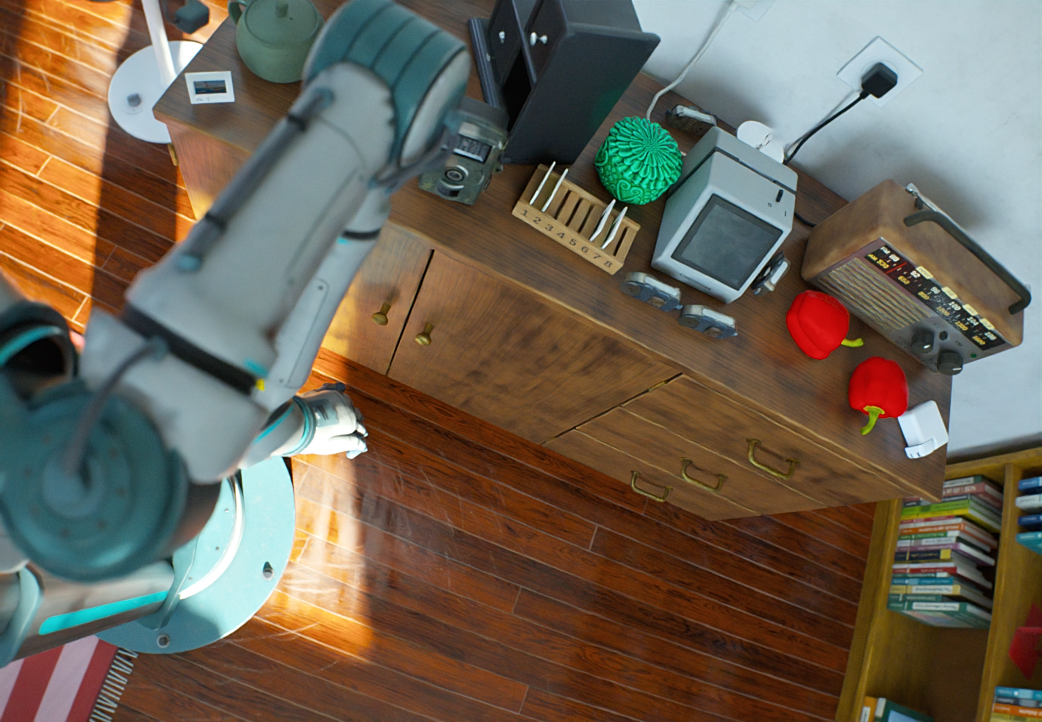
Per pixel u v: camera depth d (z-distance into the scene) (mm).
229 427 296
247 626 1224
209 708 1157
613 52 599
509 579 1417
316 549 1307
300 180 322
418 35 354
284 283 319
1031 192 818
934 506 1604
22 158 1304
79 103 1381
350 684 1255
